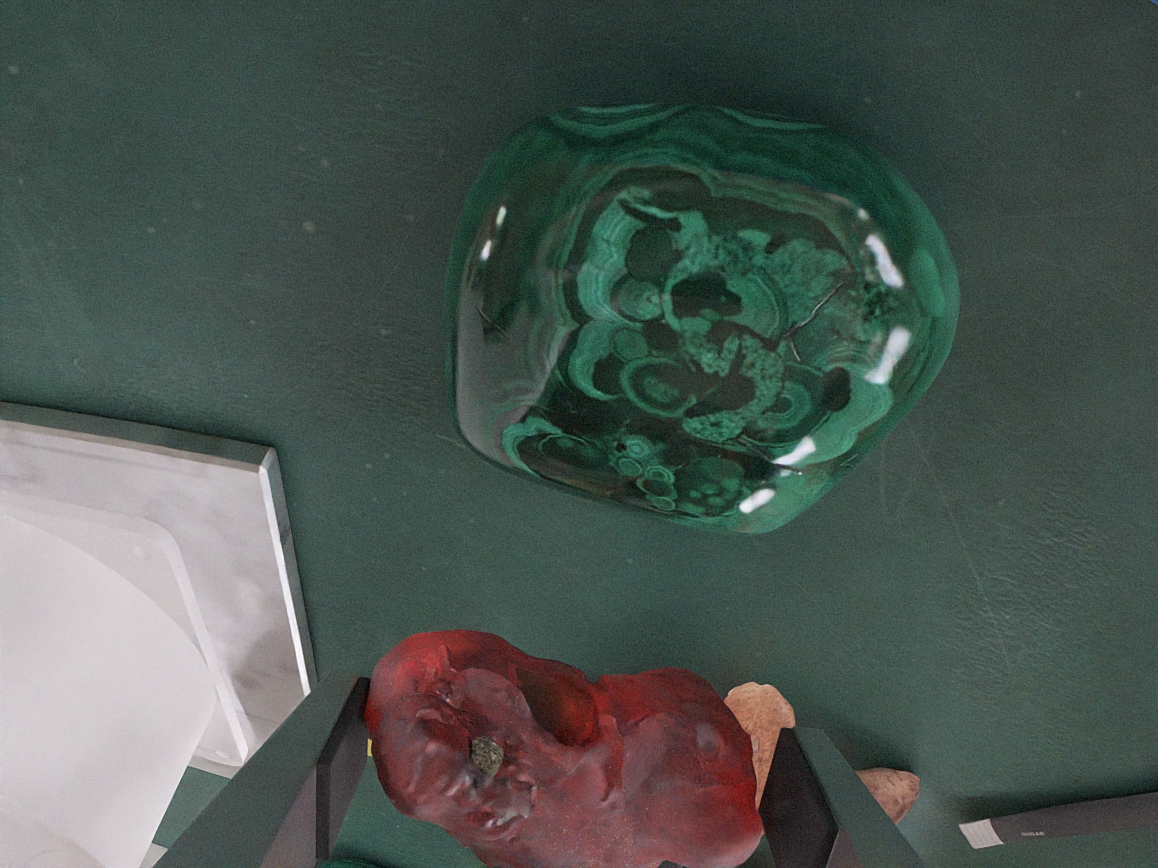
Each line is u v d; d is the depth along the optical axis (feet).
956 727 0.642
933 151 0.304
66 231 0.521
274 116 0.410
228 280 0.525
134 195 0.482
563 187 0.325
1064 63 0.240
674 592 0.644
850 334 0.321
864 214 0.287
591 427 0.410
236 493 0.677
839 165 0.284
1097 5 0.210
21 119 0.446
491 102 0.368
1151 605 0.458
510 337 0.389
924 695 0.628
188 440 0.661
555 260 0.345
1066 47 0.233
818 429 0.366
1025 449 0.416
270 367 0.584
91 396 0.668
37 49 0.399
